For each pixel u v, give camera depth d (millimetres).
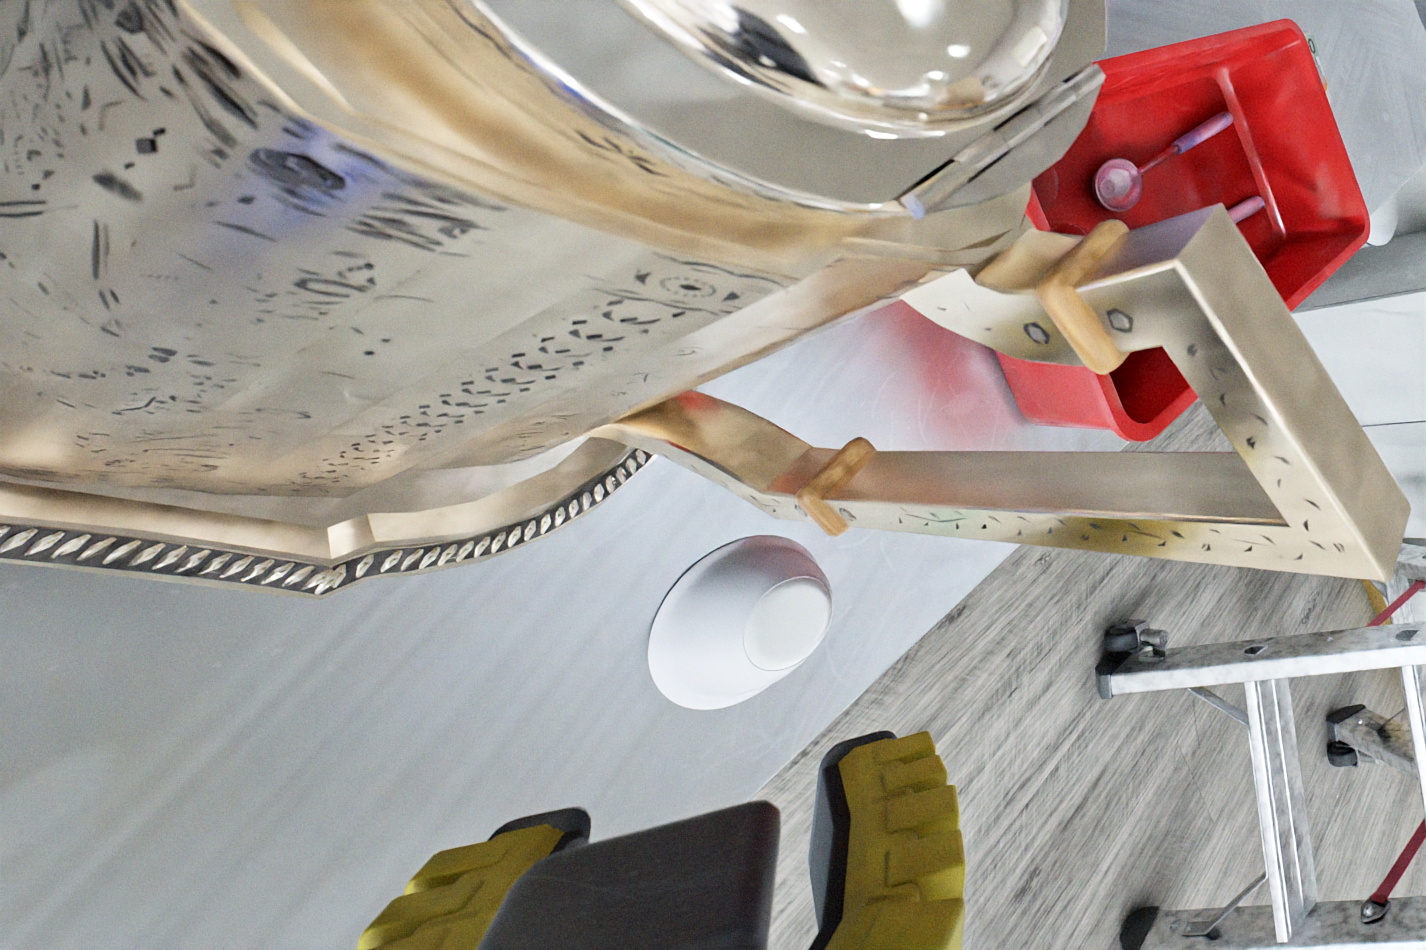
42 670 156
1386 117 766
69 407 113
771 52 68
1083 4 107
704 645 227
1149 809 1369
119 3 58
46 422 119
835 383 292
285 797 175
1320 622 1883
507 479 200
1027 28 88
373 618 191
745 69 68
